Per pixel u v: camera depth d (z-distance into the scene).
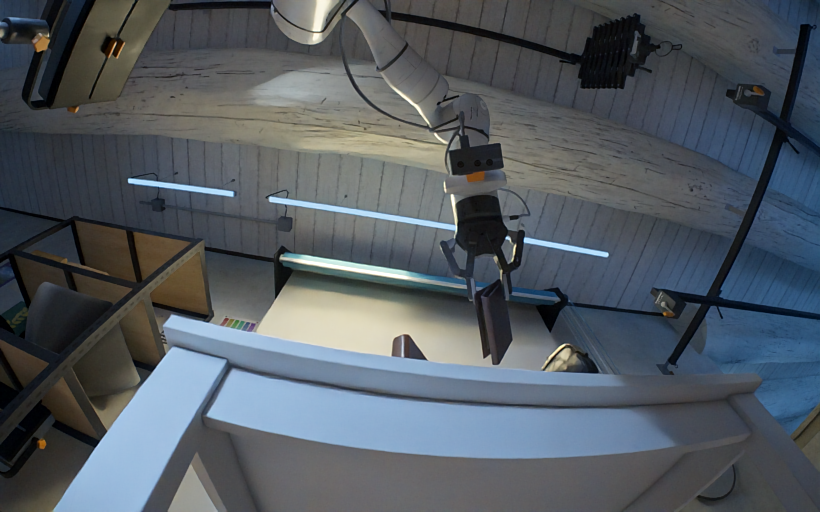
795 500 0.211
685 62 1.596
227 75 1.307
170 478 0.205
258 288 1.943
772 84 1.264
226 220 2.085
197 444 0.254
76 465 0.735
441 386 0.332
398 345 0.474
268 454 0.401
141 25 0.508
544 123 1.405
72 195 1.977
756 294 2.370
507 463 0.286
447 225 1.808
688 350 2.042
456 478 0.420
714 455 0.376
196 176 1.952
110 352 0.940
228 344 0.312
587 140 1.419
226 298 1.790
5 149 1.760
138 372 1.179
